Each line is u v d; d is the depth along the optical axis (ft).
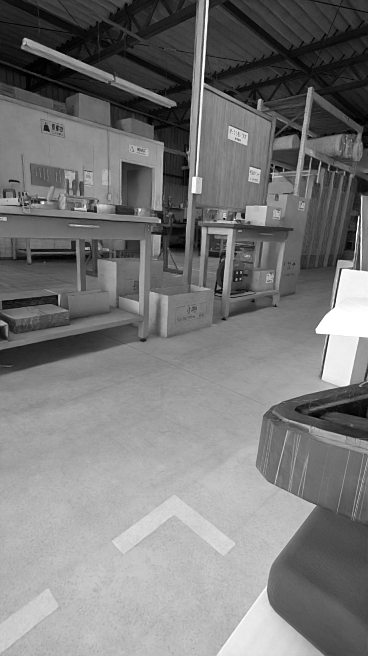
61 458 3.715
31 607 2.297
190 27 19.330
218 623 2.265
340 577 0.374
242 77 25.245
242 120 10.035
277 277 11.431
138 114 33.959
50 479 3.411
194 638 2.177
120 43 18.212
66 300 6.970
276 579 0.381
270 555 2.752
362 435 0.425
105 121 22.377
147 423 4.450
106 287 9.177
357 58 21.167
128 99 31.180
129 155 24.012
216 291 10.366
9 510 3.031
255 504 3.246
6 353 6.450
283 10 17.623
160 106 32.313
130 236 6.580
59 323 6.268
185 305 8.068
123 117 32.801
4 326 5.371
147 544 2.782
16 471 3.493
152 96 18.371
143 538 2.831
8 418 4.393
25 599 2.344
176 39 20.460
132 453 3.858
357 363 5.697
